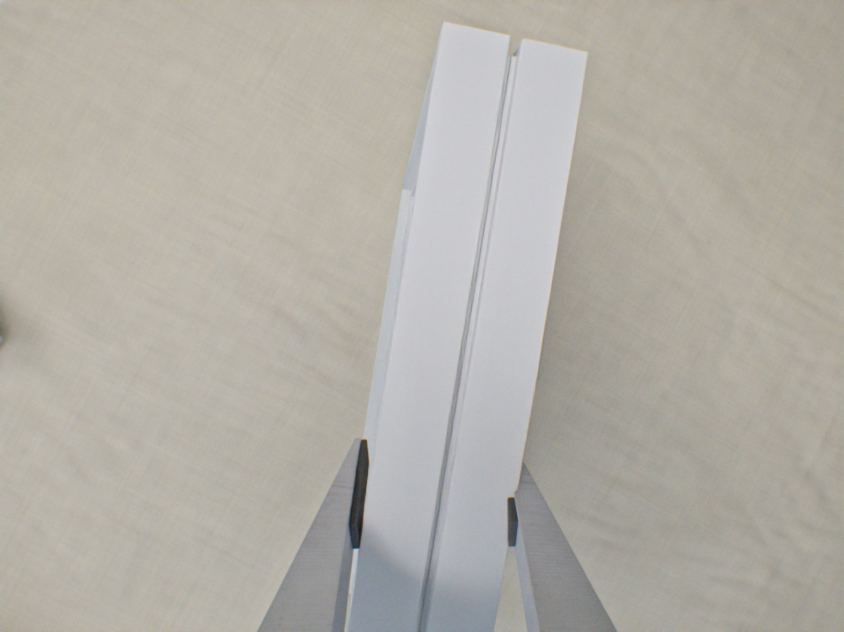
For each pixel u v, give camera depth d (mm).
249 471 352
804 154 381
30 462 339
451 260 146
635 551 379
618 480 376
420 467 147
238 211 346
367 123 352
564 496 373
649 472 378
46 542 342
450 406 147
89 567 345
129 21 336
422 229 145
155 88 339
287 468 355
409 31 352
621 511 377
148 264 342
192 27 340
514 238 147
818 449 390
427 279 145
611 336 372
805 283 384
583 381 371
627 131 368
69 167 336
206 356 348
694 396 379
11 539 340
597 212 368
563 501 373
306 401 354
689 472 381
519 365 148
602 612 118
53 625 344
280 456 354
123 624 348
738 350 381
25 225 334
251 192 347
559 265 367
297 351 353
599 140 367
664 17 368
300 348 353
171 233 343
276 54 345
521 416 149
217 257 346
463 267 146
